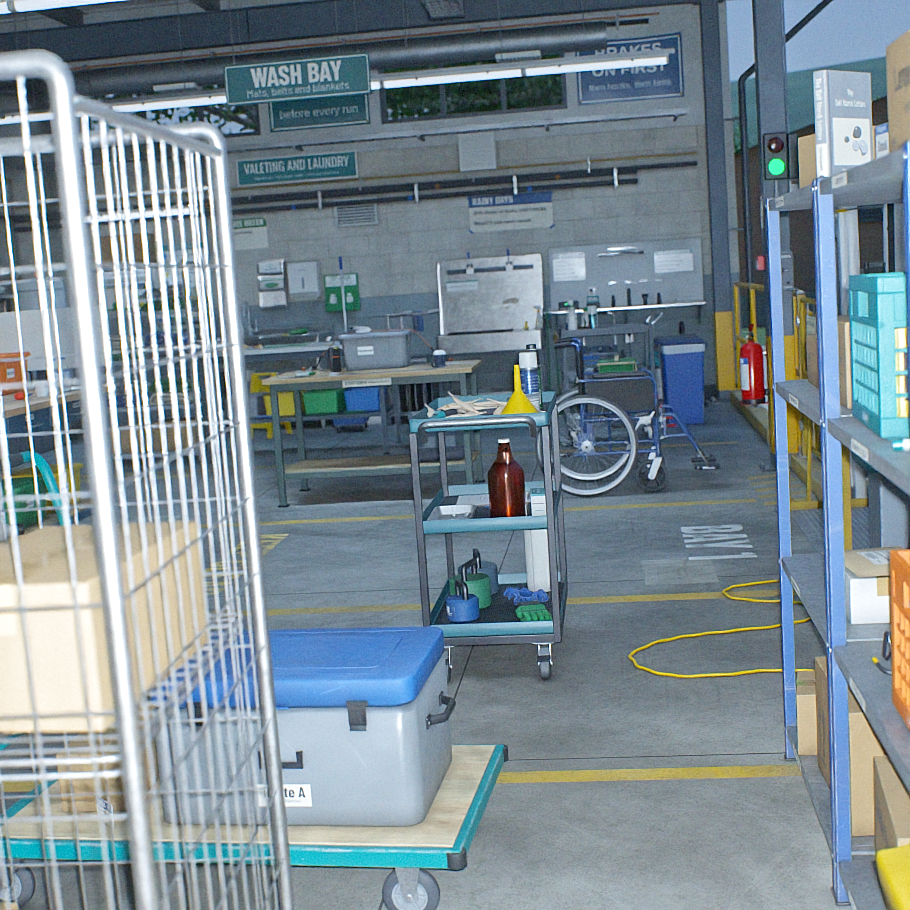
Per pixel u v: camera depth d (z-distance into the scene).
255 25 12.623
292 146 12.591
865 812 2.848
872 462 2.176
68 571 1.604
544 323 12.494
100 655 1.558
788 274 8.126
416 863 2.732
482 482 8.717
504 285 12.797
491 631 4.433
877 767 2.618
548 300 12.792
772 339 3.427
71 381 1.384
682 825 3.218
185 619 1.834
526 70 11.205
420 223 12.831
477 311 12.864
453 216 12.784
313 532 7.376
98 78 12.322
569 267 12.707
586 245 12.675
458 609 4.602
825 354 2.607
